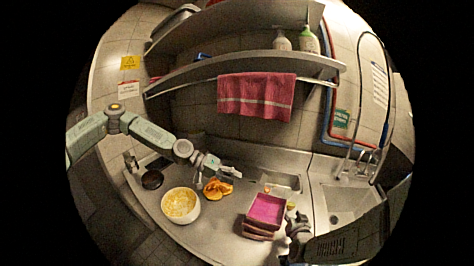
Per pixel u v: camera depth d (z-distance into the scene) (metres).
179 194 0.431
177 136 1.022
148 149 0.784
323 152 0.577
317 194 0.453
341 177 0.532
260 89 0.322
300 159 0.639
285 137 0.650
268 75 0.289
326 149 0.561
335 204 0.513
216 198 0.456
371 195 0.294
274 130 0.661
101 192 0.580
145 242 0.538
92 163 0.480
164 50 0.504
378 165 0.305
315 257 0.078
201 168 0.332
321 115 0.505
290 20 0.251
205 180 0.589
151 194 0.426
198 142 0.719
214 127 0.824
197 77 0.541
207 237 0.291
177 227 0.304
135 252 0.324
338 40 0.224
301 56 0.217
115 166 0.448
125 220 0.639
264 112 0.334
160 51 0.492
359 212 0.356
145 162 0.695
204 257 0.204
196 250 0.233
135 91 0.531
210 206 0.430
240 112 0.370
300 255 0.115
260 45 0.465
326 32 0.237
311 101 0.502
